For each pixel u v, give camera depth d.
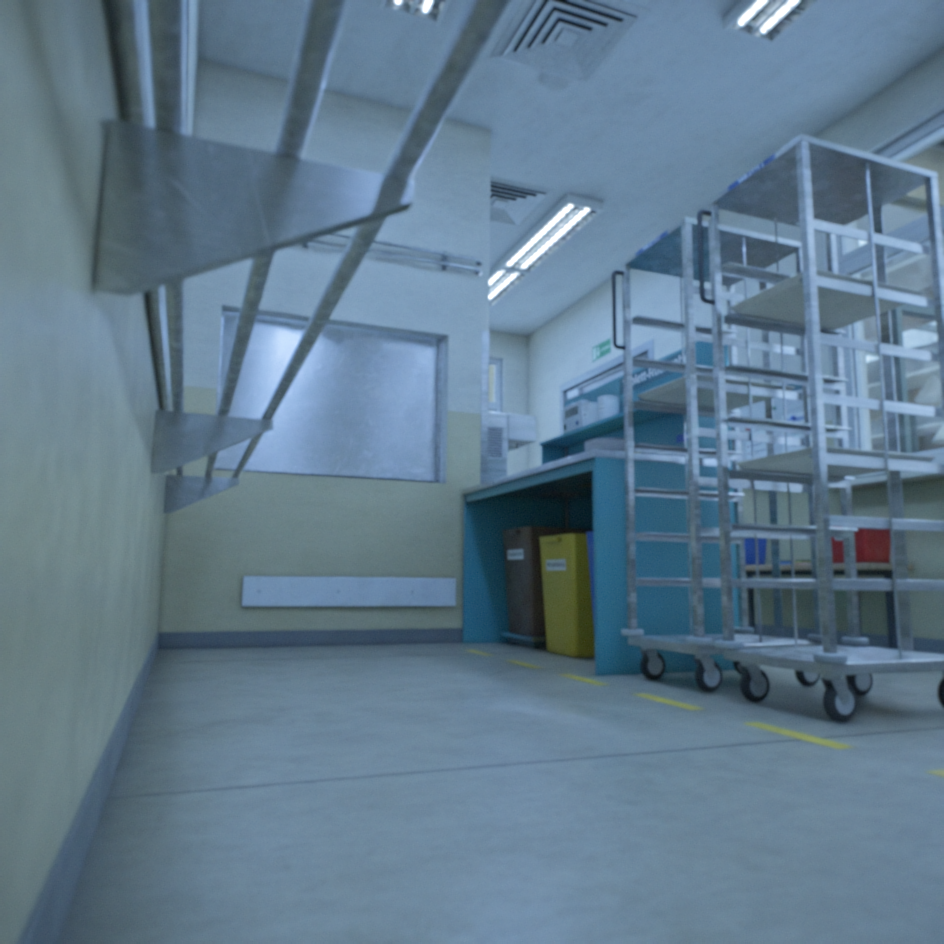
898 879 0.895
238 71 4.096
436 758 1.471
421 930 0.752
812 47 3.890
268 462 4.008
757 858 0.958
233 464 3.941
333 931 0.748
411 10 3.572
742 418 2.305
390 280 4.260
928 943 0.737
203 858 0.937
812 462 2.142
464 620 4.113
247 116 4.082
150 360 1.673
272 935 0.738
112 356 0.918
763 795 1.242
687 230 2.549
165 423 2.016
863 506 4.164
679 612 2.931
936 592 3.730
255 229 0.767
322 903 0.812
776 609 2.736
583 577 3.429
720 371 2.344
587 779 1.329
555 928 0.760
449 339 4.345
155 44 0.632
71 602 0.712
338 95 4.292
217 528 3.751
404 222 4.338
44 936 0.633
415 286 4.311
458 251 4.441
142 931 0.743
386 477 4.233
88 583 0.831
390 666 2.991
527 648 3.839
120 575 1.252
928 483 3.807
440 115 0.721
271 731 1.710
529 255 6.276
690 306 2.511
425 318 4.308
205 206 0.751
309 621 3.854
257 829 1.047
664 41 3.859
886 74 4.090
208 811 1.124
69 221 0.569
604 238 6.090
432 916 0.783
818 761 1.482
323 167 0.802
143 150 0.737
